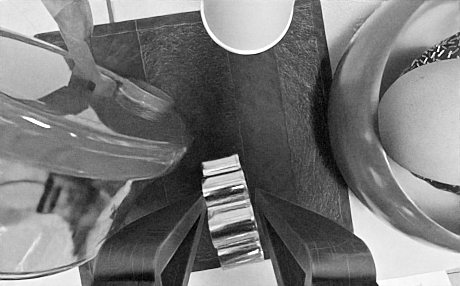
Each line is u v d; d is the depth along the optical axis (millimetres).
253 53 188
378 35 134
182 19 188
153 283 64
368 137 133
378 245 199
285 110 191
